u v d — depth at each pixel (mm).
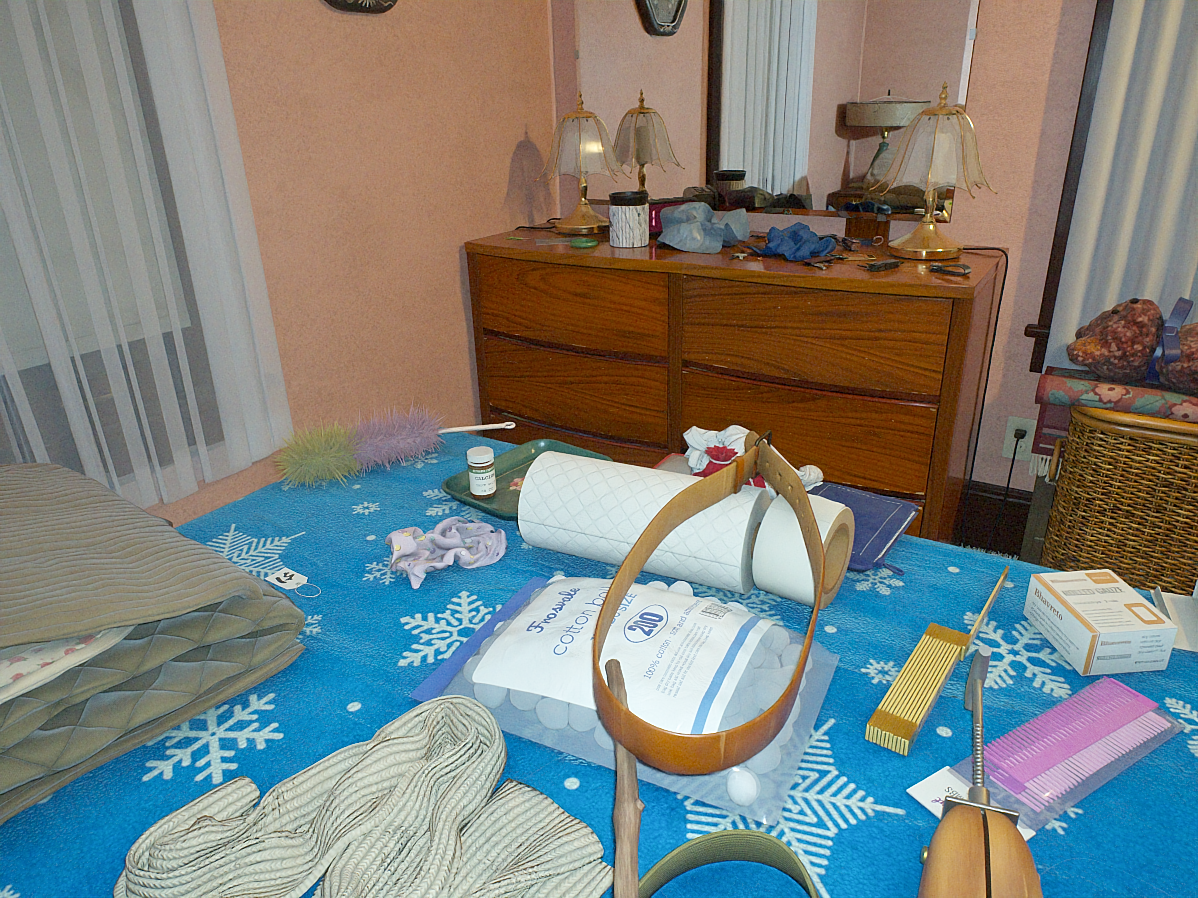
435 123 2090
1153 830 638
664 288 1943
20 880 622
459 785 646
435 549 1042
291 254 1801
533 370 2225
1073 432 1761
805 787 687
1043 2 1779
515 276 2151
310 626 913
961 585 957
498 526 1114
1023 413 2094
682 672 722
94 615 713
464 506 1170
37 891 613
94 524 839
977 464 2200
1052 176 1882
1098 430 1693
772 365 1847
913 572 985
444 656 860
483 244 2183
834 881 605
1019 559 2166
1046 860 615
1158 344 1665
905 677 784
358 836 608
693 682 714
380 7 1837
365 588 983
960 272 1701
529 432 2316
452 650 869
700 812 666
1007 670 819
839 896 594
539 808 663
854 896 594
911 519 1063
